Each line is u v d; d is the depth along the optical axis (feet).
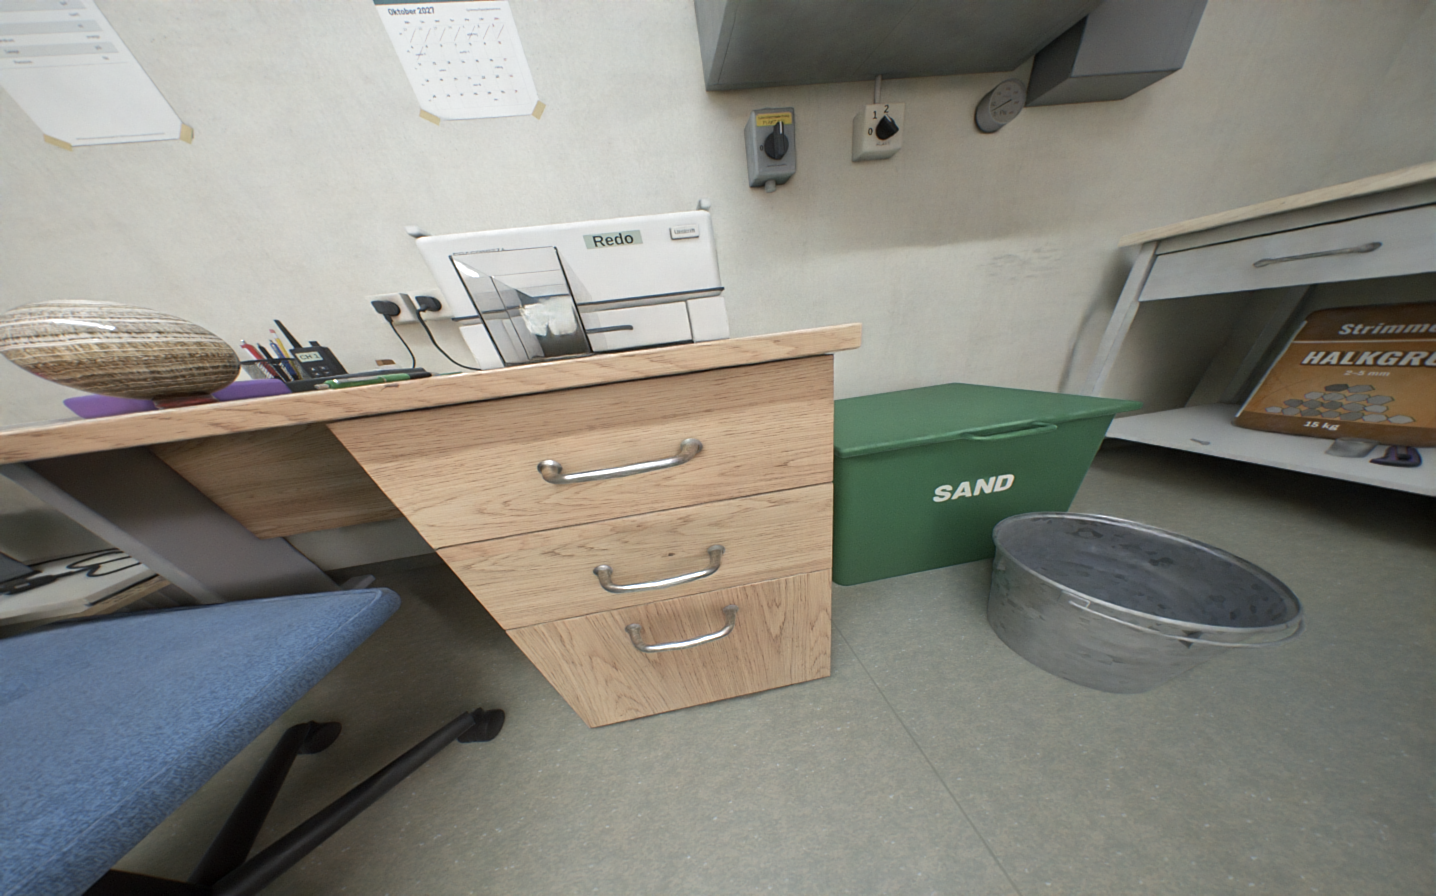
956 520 2.339
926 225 2.651
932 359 3.244
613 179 2.231
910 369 3.262
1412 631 1.754
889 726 1.634
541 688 2.051
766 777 1.504
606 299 1.435
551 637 1.323
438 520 0.987
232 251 2.128
